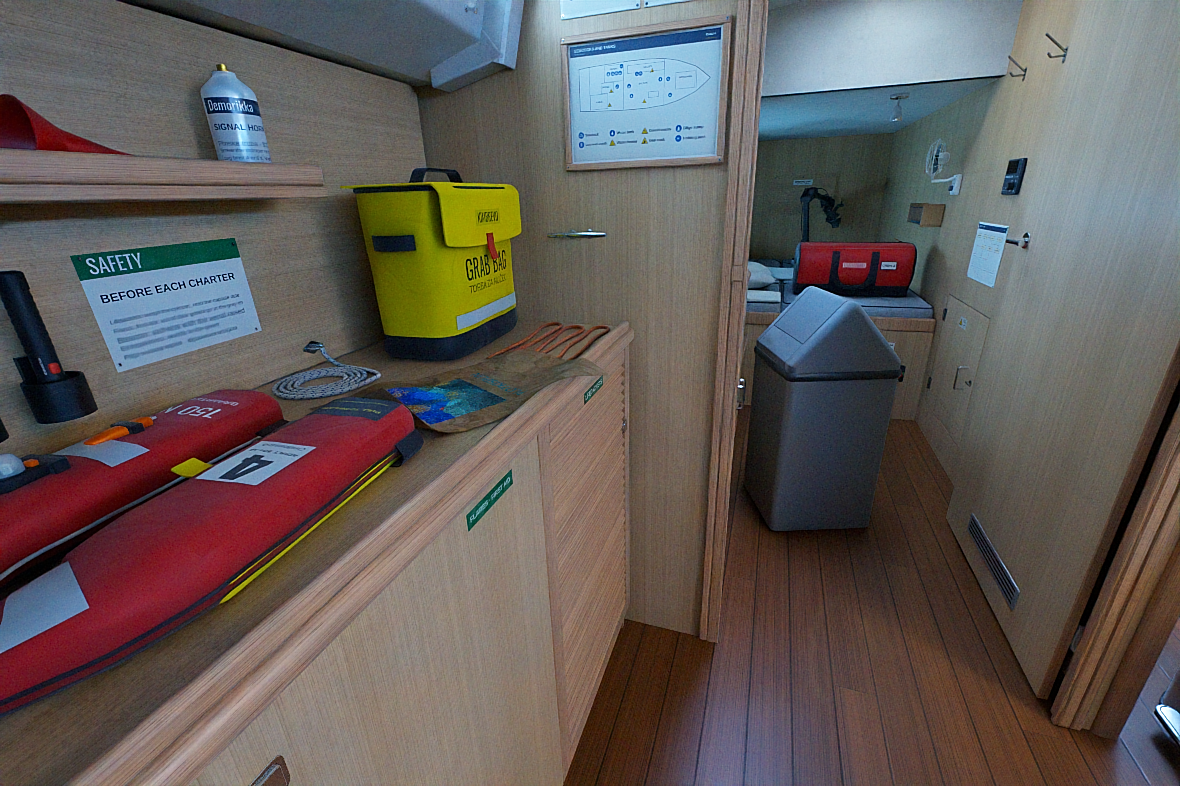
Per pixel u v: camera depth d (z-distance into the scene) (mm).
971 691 1269
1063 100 1371
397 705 486
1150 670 1069
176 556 348
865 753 1137
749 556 1764
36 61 564
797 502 1822
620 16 978
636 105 1020
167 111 687
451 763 592
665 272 1121
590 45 1010
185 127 710
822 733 1182
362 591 405
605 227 1130
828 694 1273
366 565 414
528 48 1052
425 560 507
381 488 533
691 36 949
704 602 1388
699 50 953
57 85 582
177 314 721
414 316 907
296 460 460
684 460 1269
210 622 367
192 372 748
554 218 1161
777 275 3619
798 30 2180
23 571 406
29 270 574
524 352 956
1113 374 1071
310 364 942
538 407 705
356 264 1024
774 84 2275
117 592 324
